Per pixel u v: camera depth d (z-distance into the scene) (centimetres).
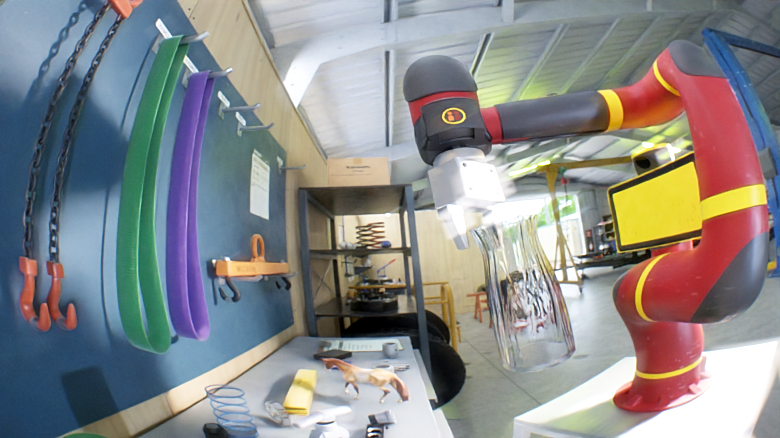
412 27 252.8
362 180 203.8
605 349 203.1
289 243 165.2
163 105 57.2
